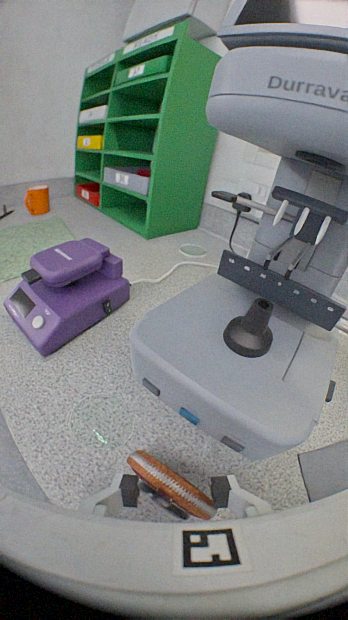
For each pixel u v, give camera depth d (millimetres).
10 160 543
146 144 670
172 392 180
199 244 599
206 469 158
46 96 500
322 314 208
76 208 691
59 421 162
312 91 68
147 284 400
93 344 261
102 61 439
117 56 396
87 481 120
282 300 229
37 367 205
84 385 208
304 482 148
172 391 179
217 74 89
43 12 232
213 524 52
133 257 473
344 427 209
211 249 586
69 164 751
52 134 617
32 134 555
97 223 602
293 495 136
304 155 114
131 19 385
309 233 202
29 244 422
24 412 153
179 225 629
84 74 521
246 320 198
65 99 563
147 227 541
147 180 486
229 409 149
